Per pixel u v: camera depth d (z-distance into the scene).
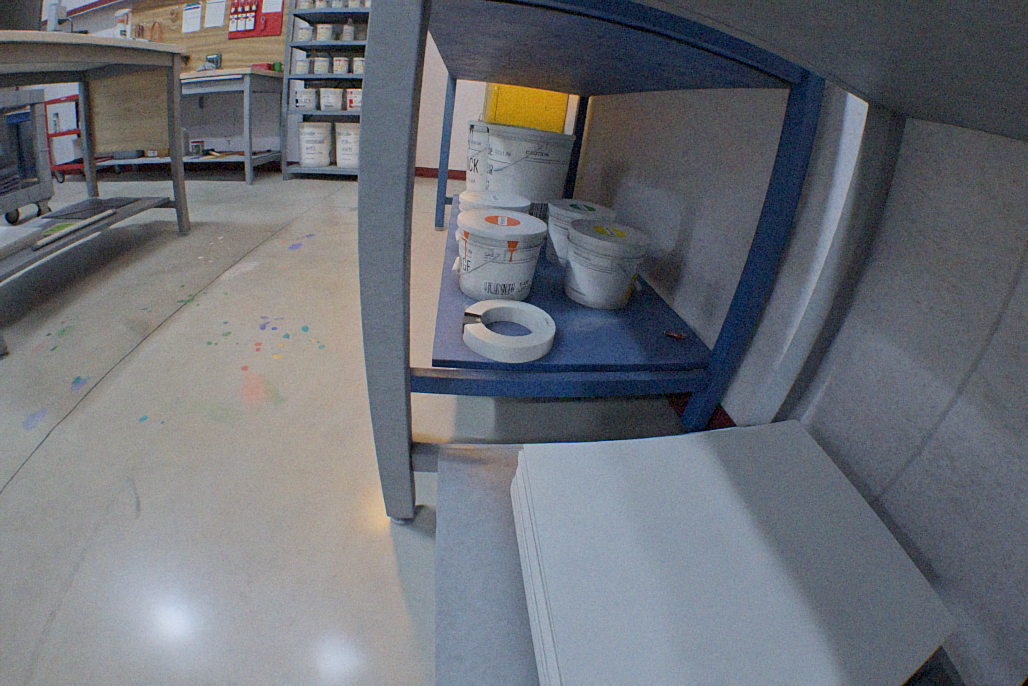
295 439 0.631
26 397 0.441
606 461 0.366
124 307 0.863
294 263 1.350
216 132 2.867
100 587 0.244
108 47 0.752
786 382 0.506
